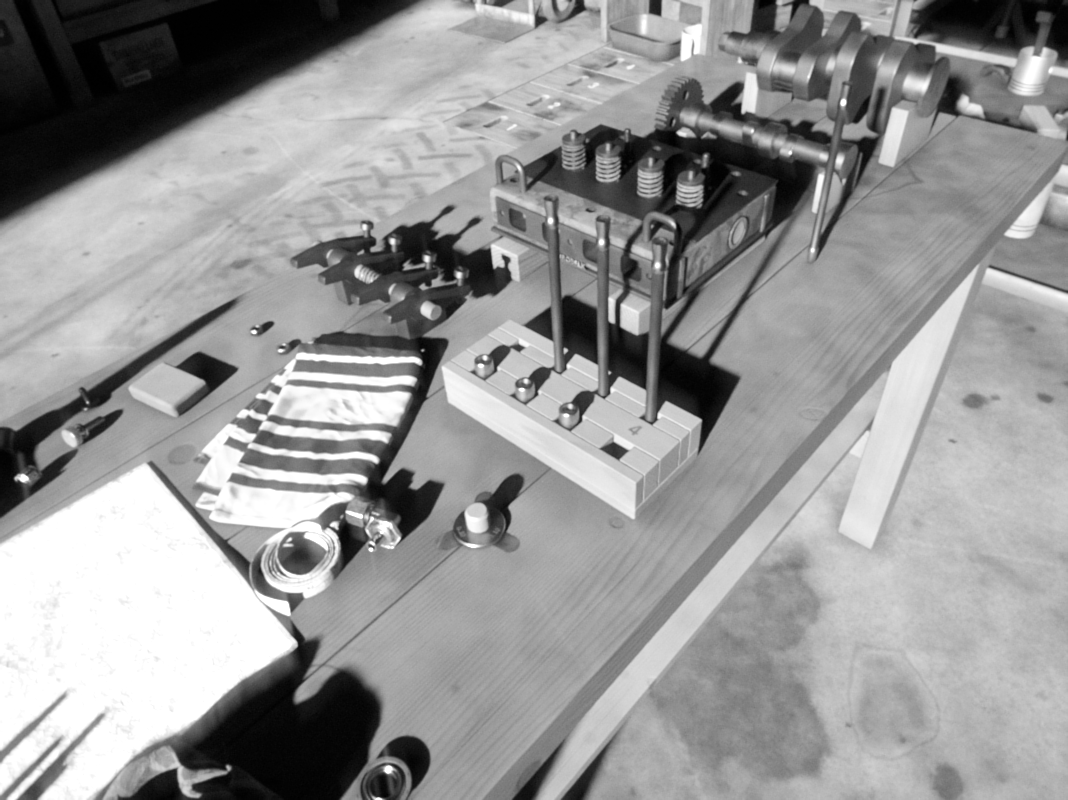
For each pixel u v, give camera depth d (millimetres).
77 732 522
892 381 1304
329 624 577
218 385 783
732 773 1254
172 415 748
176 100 3469
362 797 480
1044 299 1812
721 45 1154
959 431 1768
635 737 1304
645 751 1287
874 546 1555
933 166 1030
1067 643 1384
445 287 796
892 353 799
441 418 731
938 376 1257
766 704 1333
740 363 765
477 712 522
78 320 2273
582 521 634
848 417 1410
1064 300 1783
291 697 537
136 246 2562
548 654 550
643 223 755
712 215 795
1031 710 1302
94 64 3606
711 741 1293
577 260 827
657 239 544
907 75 993
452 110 3227
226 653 561
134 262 2490
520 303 857
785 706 1329
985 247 926
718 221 786
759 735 1296
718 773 1255
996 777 1228
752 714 1322
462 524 633
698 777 1252
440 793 485
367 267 819
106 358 2134
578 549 614
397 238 853
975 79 2029
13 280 2450
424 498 660
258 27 4157
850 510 1529
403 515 648
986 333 2012
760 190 826
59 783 497
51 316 2295
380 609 584
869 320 802
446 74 3522
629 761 1276
